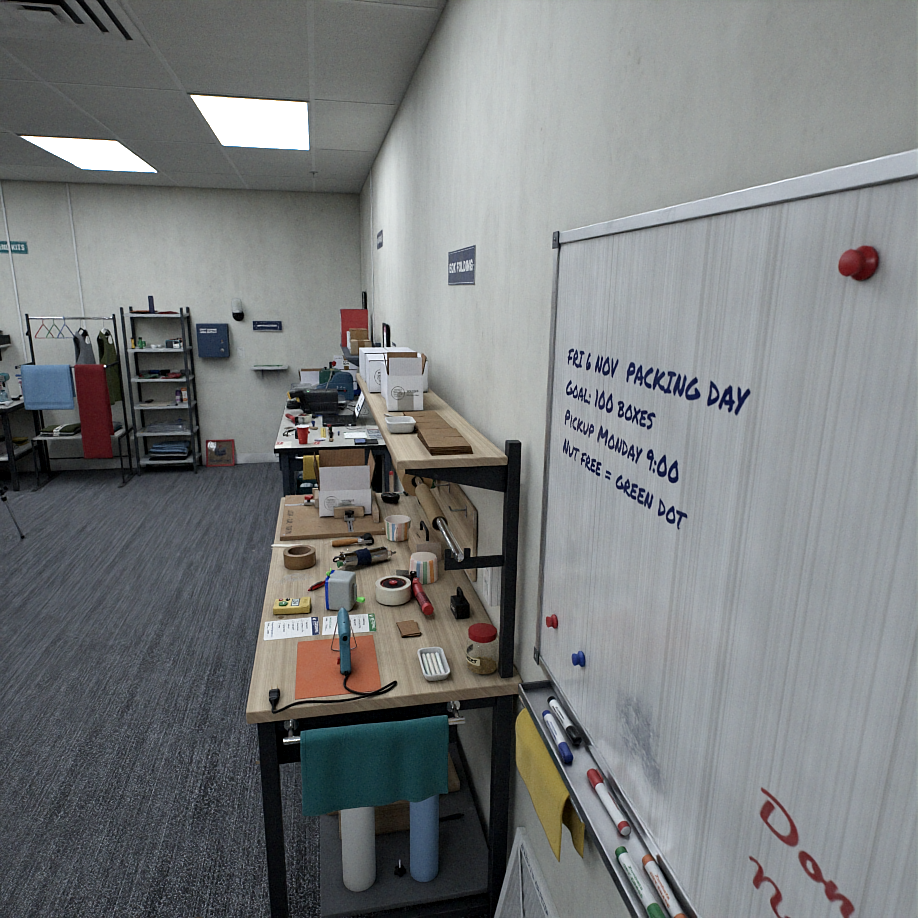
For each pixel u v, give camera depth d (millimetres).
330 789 1492
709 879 801
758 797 702
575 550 1191
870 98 547
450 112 2174
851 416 560
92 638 3428
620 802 1040
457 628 1841
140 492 5884
